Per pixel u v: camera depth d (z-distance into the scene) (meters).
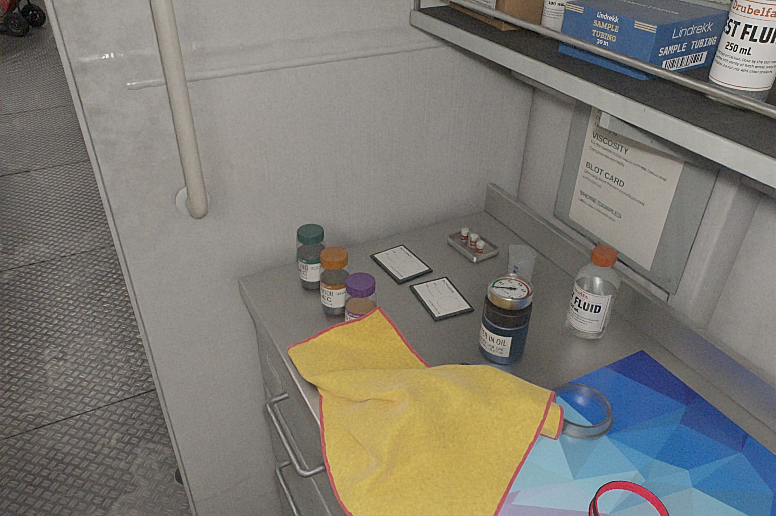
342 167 1.030
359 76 0.958
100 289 2.453
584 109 0.947
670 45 0.606
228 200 0.961
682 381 0.835
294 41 0.880
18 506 1.654
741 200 0.784
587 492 0.689
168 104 0.842
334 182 1.038
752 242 0.837
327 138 0.988
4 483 1.712
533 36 0.746
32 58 4.990
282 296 0.978
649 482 0.701
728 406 0.799
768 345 0.856
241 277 1.019
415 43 0.974
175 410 1.130
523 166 1.237
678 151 0.688
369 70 0.961
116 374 2.066
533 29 0.657
